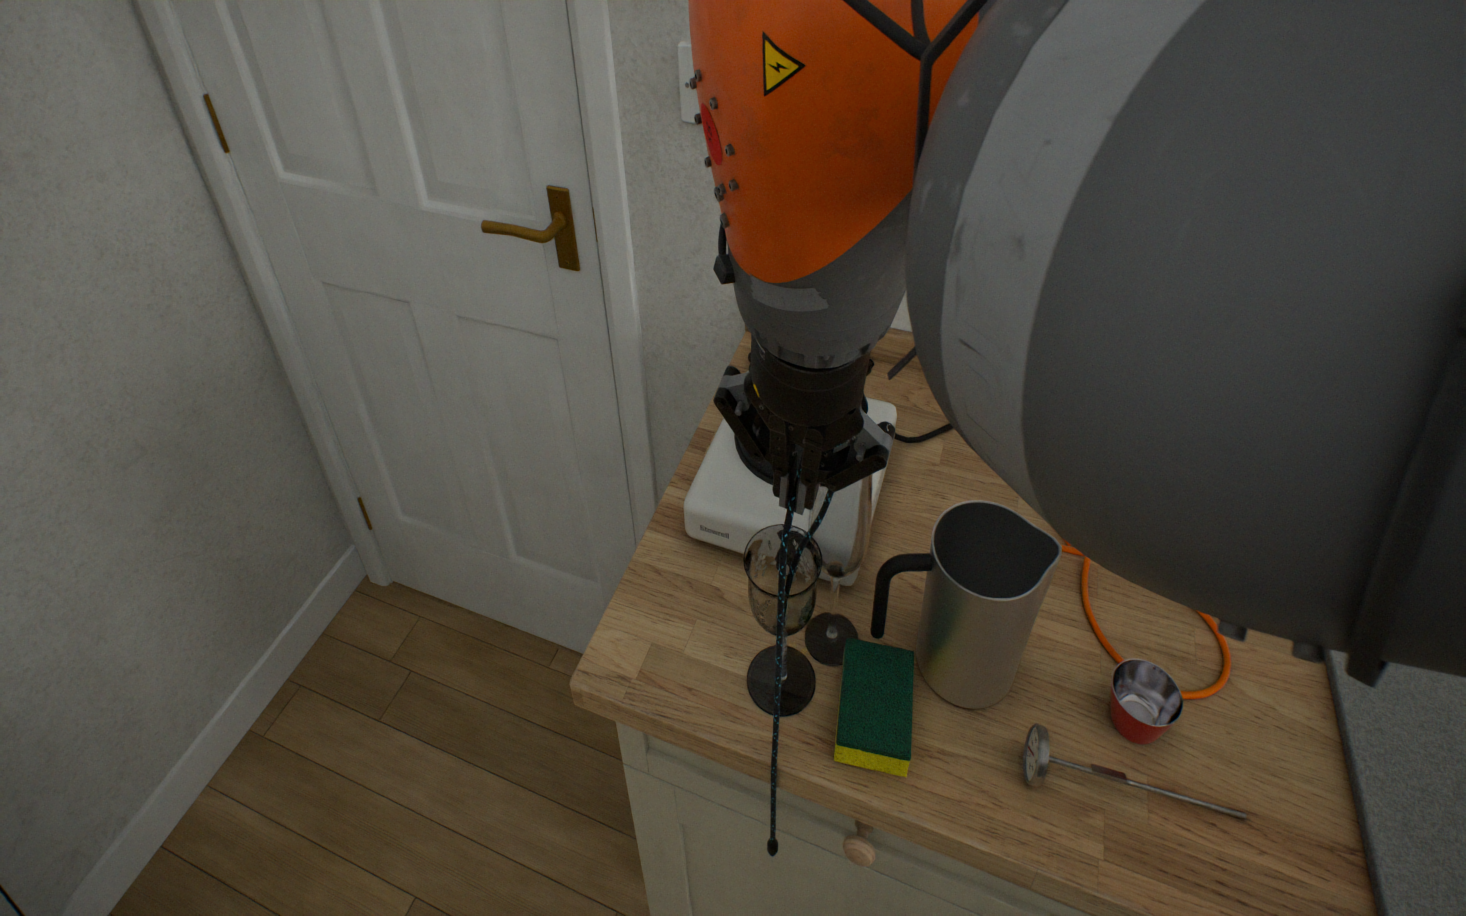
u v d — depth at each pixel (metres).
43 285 1.329
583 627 1.893
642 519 1.567
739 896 1.060
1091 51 0.174
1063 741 0.763
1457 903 0.642
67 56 1.306
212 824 1.731
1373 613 0.148
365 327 1.618
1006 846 0.702
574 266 1.306
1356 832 0.695
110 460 1.482
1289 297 0.140
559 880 1.618
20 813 1.435
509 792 1.745
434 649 2.001
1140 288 0.156
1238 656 0.814
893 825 0.738
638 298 1.296
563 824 1.693
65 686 1.473
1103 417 0.165
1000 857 0.700
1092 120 0.168
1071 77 0.176
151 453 1.555
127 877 1.642
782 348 0.440
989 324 0.192
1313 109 0.141
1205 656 0.816
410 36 1.206
